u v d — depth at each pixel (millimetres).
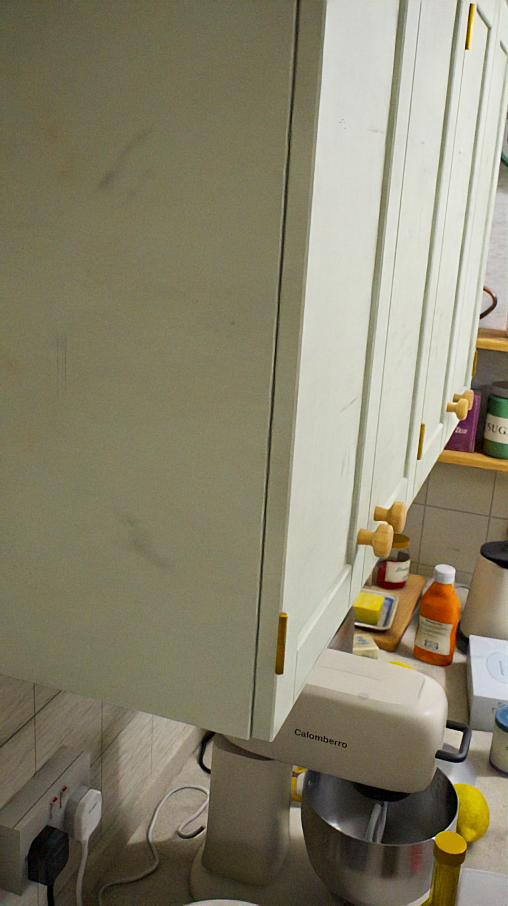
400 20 760
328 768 1105
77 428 689
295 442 636
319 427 723
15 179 651
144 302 642
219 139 592
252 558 667
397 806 1259
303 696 1092
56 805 1015
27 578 744
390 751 1068
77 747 1133
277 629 677
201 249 616
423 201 1008
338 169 658
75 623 740
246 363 627
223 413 643
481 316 1947
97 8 597
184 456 664
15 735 985
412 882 1089
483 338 1900
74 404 684
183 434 659
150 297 639
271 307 610
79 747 1138
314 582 791
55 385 685
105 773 1225
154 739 1377
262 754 1136
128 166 618
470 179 1341
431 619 1805
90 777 1182
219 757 1168
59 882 1144
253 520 658
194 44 581
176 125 599
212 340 631
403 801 1255
